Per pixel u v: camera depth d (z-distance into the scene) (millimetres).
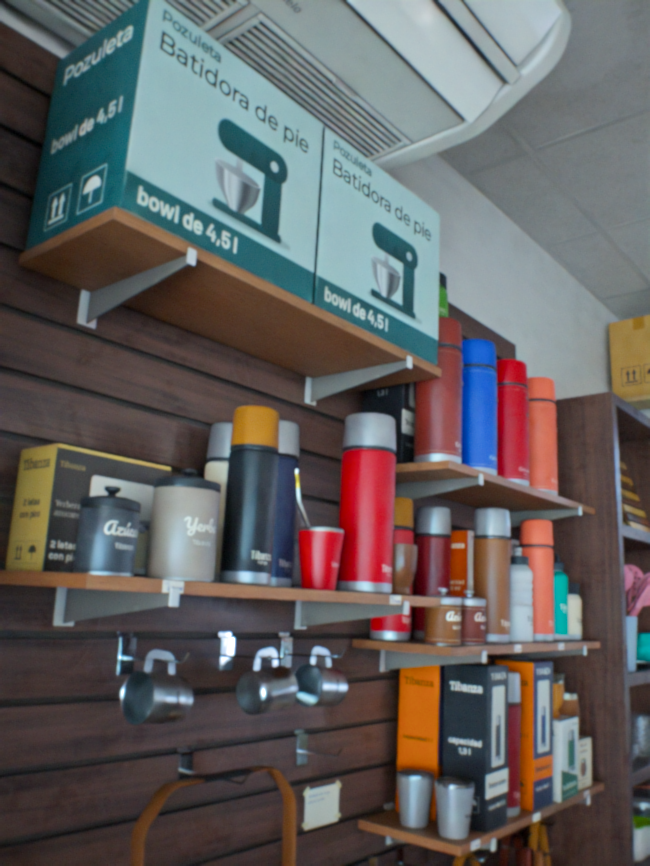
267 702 1248
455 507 2068
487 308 2418
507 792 1654
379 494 1400
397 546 1473
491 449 1768
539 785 1737
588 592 2188
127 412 1262
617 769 2032
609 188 2435
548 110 2067
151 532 1051
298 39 1217
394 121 1418
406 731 1687
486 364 1808
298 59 1263
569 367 2920
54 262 1118
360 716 1640
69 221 1064
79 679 1131
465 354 1823
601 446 2254
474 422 1773
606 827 2017
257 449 1188
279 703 1273
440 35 1232
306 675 1426
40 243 1108
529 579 1856
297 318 1298
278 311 1270
